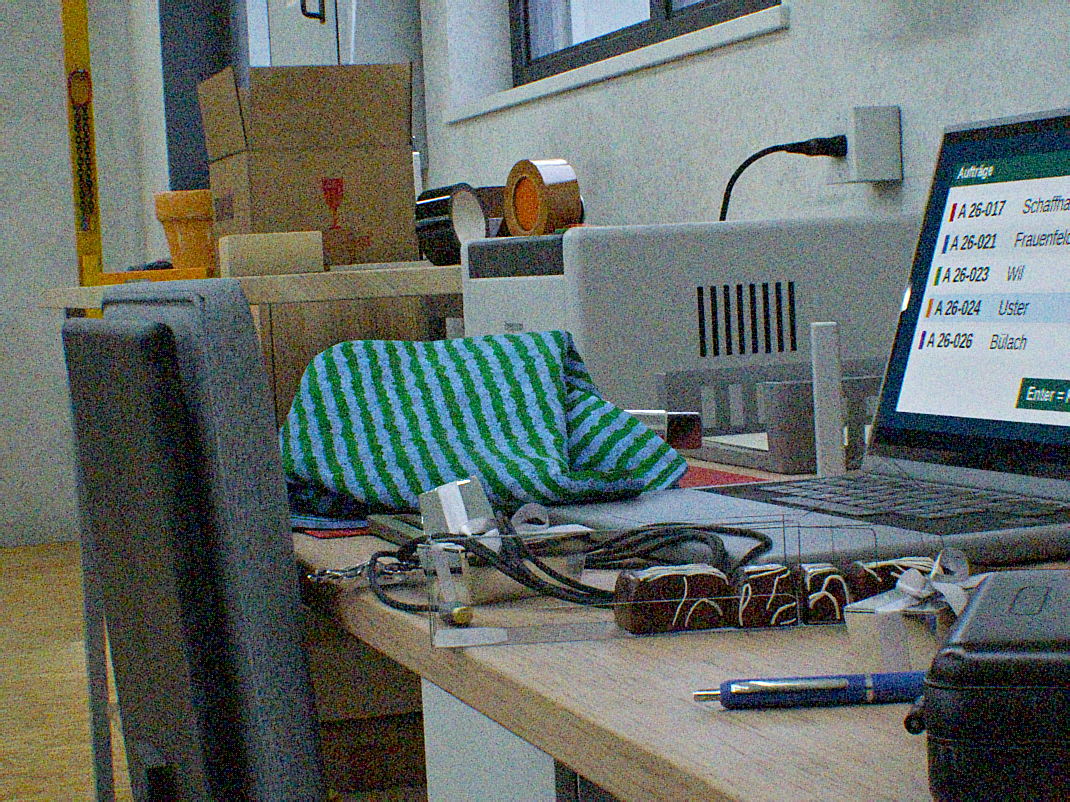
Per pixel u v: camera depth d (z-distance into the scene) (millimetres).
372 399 1441
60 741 4562
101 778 3726
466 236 2729
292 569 1159
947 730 599
